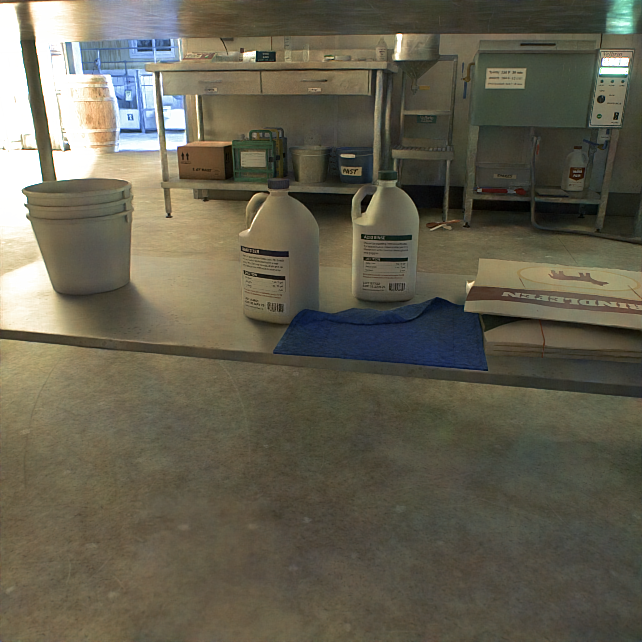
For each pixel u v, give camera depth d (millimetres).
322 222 3445
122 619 846
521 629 831
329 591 898
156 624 839
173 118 10790
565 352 1079
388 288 1350
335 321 1228
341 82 3064
